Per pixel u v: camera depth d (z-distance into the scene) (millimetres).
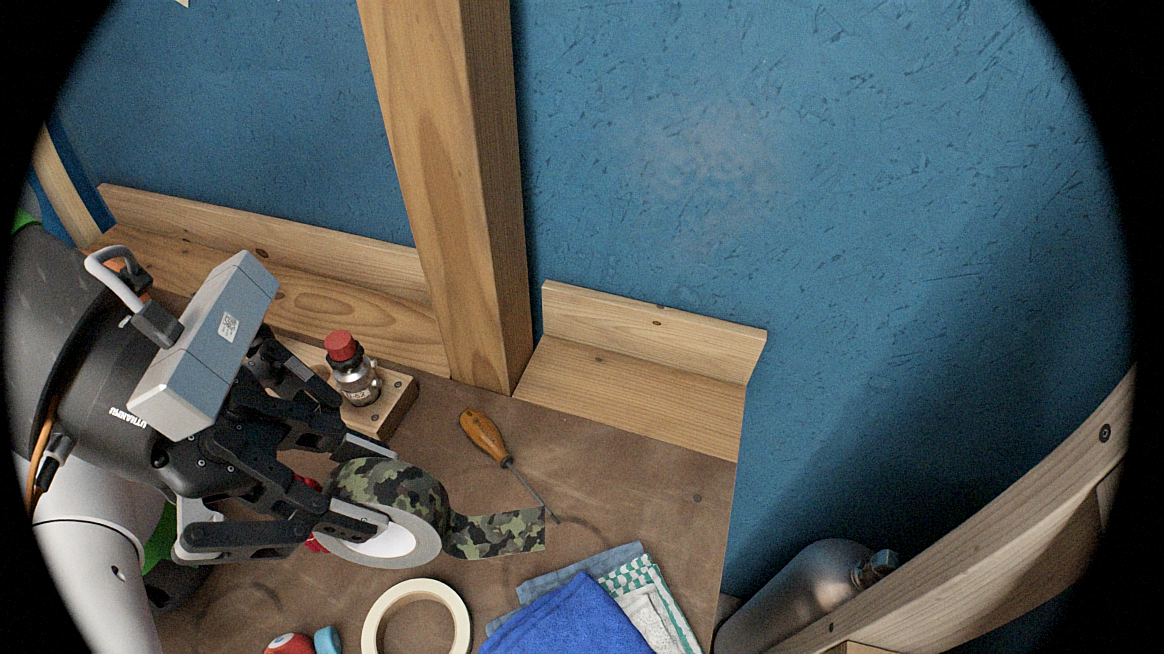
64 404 177
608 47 444
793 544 980
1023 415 566
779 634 804
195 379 175
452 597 464
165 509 442
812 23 375
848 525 868
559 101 497
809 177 467
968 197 422
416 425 622
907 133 406
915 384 596
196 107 662
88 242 908
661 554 517
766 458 805
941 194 430
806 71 402
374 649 450
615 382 670
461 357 628
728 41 407
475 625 469
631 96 470
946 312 512
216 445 223
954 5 325
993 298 480
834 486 799
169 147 746
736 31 399
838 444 723
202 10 539
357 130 605
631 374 679
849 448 721
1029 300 465
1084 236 396
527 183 581
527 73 486
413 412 635
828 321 576
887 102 395
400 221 695
